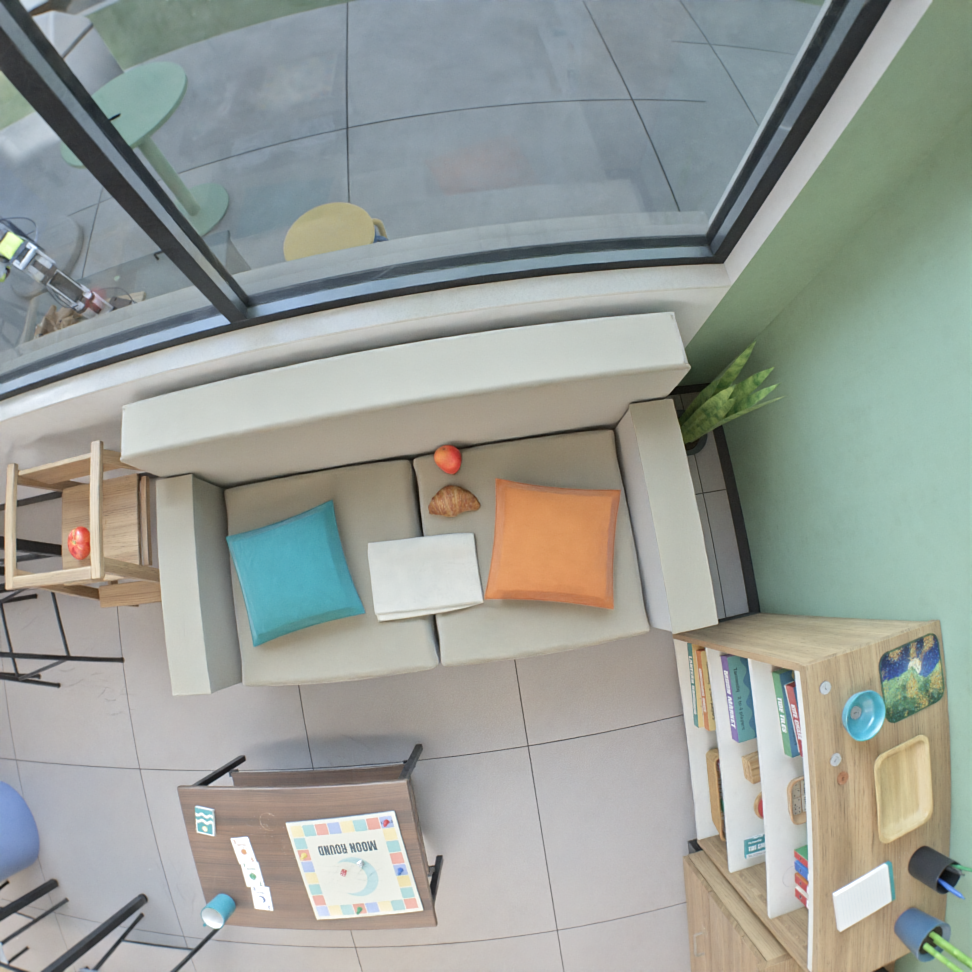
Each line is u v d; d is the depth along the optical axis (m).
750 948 0.986
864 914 0.746
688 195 2.152
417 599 1.387
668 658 1.789
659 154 2.200
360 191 2.160
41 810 1.646
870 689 0.850
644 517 1.356
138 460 1.156
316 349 1.210
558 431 1.529
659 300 1.220
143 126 1.427
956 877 0.682
